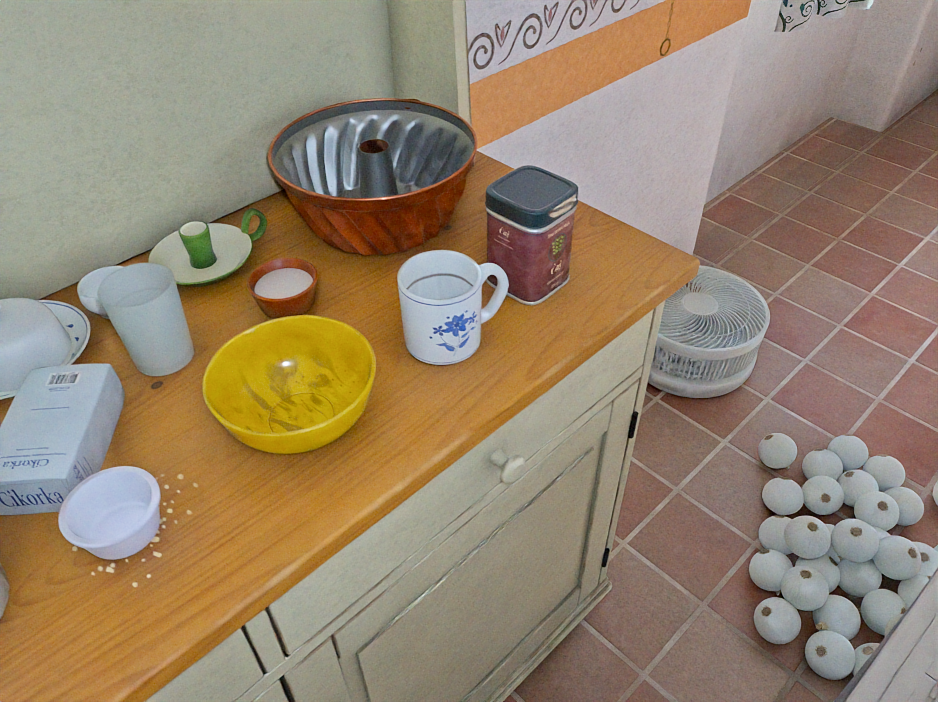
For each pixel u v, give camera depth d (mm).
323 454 673
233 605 567
